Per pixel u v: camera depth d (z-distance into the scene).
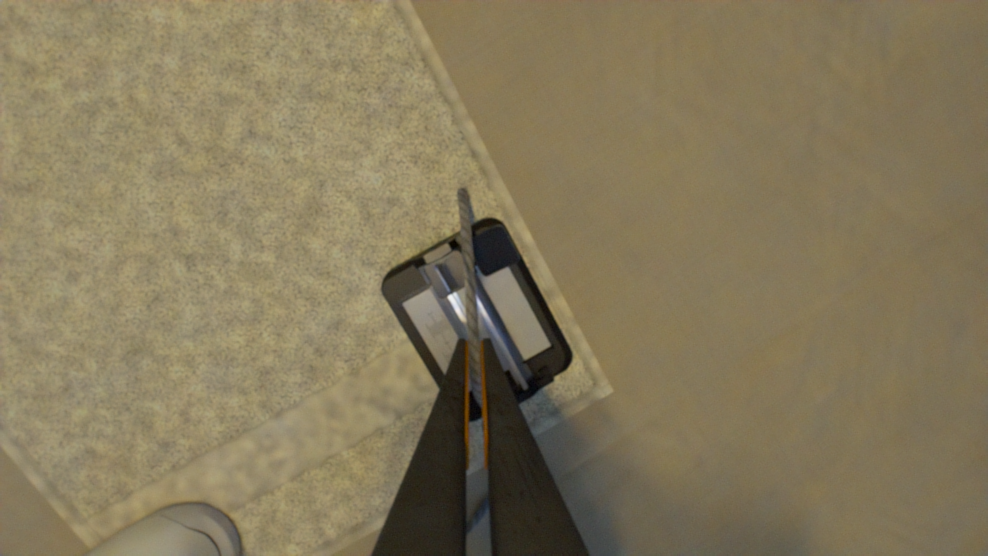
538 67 0.223
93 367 0.219
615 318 0.246
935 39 0.242
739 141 0.239
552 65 0.224
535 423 0.246
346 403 0.234
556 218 0.235
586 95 0.228
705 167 0.239
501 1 0.217
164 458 0.229
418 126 0.218
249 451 0.233
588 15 0.222
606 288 0.243
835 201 0.249
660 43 0.228
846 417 0.270
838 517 0.280
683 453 0.263
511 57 0.221
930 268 0.261
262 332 0.225
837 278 0.256
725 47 0.231
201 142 0.209
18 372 0.216
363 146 0.217
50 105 0.201
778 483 0.272
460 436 0.138
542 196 0.233
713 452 0.265
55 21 0.197
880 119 0.245
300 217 0.219
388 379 0.235
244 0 0.203
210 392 0.226
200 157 0.210
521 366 0.224
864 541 0.285
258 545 0.241
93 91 0.202
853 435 0.273
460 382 0.160
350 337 0.229
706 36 0.229
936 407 0.276
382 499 0.244
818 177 0.246
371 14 0.209
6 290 0.210
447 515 0.114
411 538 0.109
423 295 0.218
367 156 0.218
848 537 0.283
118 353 0.219
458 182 0.224
